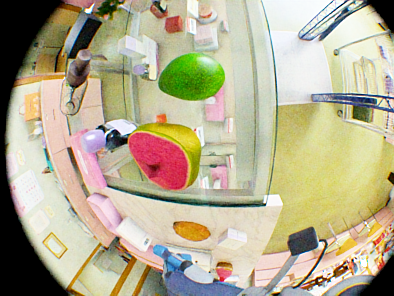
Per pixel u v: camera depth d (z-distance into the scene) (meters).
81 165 0.236
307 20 0.615
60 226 0.476
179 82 0.109
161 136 0.126
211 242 0.274
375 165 0.898
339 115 0.845
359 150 0.921
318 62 0.638
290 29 0.709
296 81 0.732
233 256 0.295
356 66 0.532
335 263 0.788
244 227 0.237
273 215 0.217
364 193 1.074
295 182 1.178
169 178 0.165
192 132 0.142
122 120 0.171
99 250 1.818
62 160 0.598
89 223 0.755
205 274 0.087
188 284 0.072
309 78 0.702
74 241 0.580
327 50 0.689
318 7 0.483
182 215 0.248
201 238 0.255
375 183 0.973
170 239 0.301
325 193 1.173
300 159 1.092
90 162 0.222
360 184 1.045
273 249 1.666
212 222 0.242
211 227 0.249
